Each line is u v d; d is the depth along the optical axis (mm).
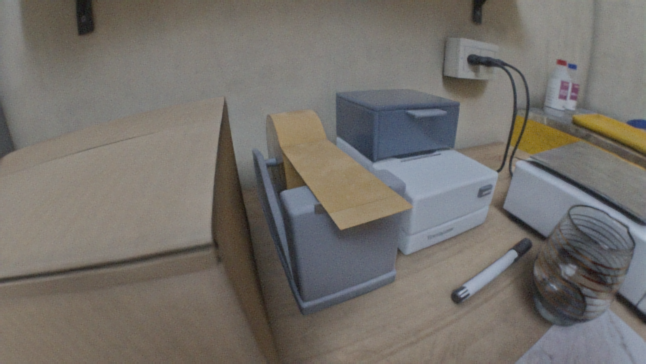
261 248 280
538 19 477
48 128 236
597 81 662
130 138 134
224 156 129
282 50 334
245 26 302
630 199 166
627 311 142
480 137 559
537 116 519
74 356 51
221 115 166
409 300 213
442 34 409
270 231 289
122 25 235
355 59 378
